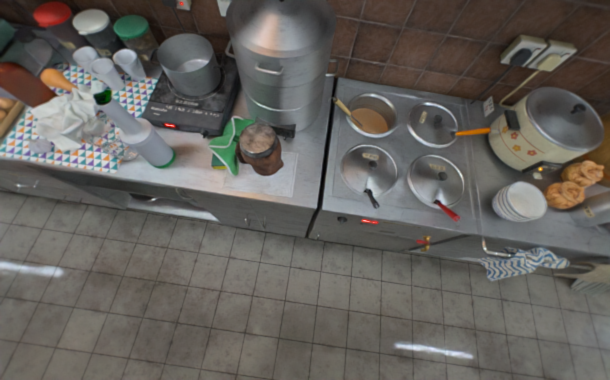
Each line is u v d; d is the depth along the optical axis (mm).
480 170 959
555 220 903
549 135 800
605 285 1526
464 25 814
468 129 1029
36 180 1143
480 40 854
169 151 843
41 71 981
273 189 863
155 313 1422
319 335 1442
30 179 1142
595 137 809
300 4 633
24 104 920
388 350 1439
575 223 904
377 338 1458
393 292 1559
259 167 781
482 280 1628
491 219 886
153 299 1448
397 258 1640
